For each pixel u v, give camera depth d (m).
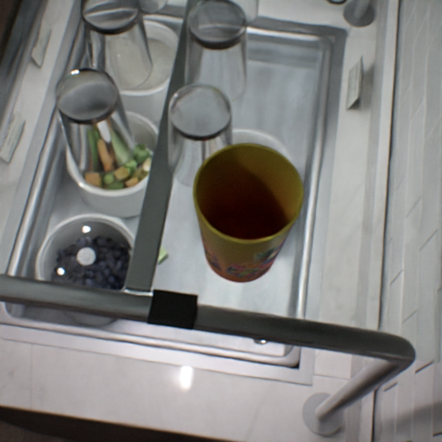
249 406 1.070
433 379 0.734
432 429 0.709
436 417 0.702
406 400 0.825
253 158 0.533
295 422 1.062
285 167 0.519
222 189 0.570
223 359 1.095
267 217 0.606
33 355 1.091
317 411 1.038
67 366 1.086
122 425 1.077
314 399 1.071
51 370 1.082
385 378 0.682
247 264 0.543
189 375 1.086
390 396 0.905
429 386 0.742
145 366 1.089
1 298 0.612
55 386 1.073
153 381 1.080
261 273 0.590
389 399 0.908
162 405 1.066
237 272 0.569
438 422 0.693
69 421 1.213
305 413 1.062
